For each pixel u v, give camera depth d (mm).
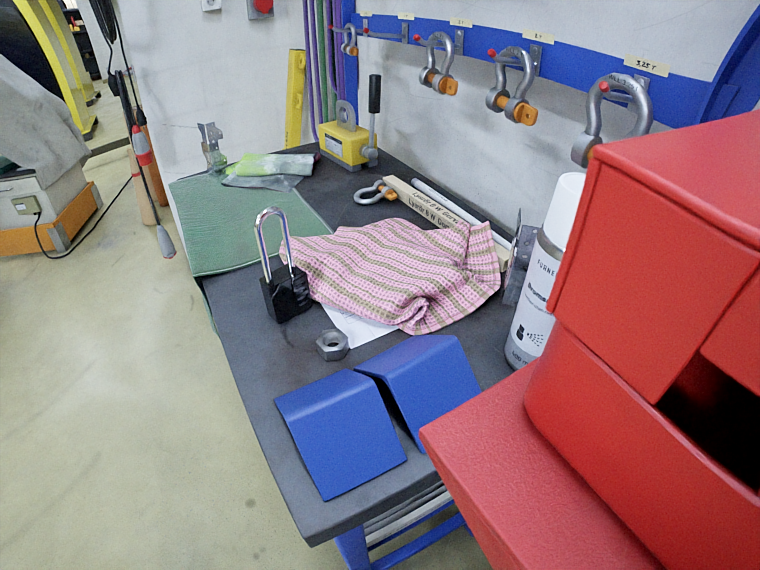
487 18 604
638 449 78
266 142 1694
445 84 520
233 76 1447
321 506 291
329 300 459
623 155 65
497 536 94
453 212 622
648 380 72
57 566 848
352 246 509
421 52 805
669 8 351
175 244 2108
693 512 66
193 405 1311
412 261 488
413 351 367
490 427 121
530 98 604
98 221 2365
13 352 1452
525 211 715
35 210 1958
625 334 75
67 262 2012
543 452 112
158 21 1162
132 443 1166
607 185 69
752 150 75
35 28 3158
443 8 686
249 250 564
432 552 930
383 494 299
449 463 112
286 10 1383
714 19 323
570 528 91
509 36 433
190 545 919
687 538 69
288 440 339
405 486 304
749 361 51
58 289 1814
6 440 1123
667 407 115
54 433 1157
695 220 54
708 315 56
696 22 335
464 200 871
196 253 550
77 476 1042
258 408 365
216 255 552
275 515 1018
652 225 62
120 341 1538
